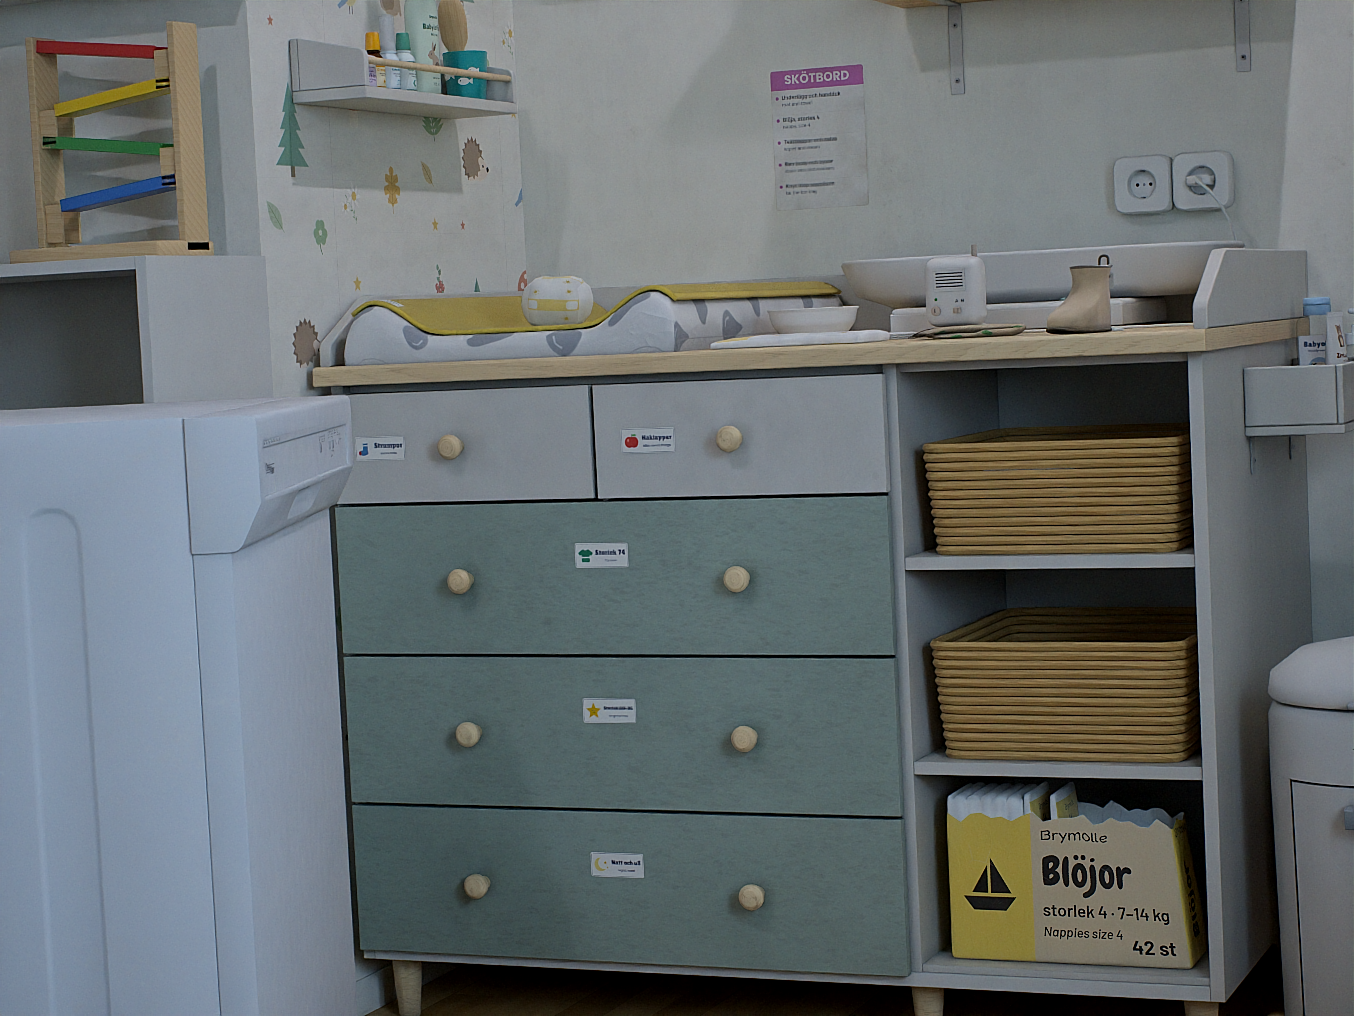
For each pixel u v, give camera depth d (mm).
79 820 2598
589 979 3956
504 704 3630
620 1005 3797
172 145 3554
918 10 4065
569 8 4280
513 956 3656
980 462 3390
